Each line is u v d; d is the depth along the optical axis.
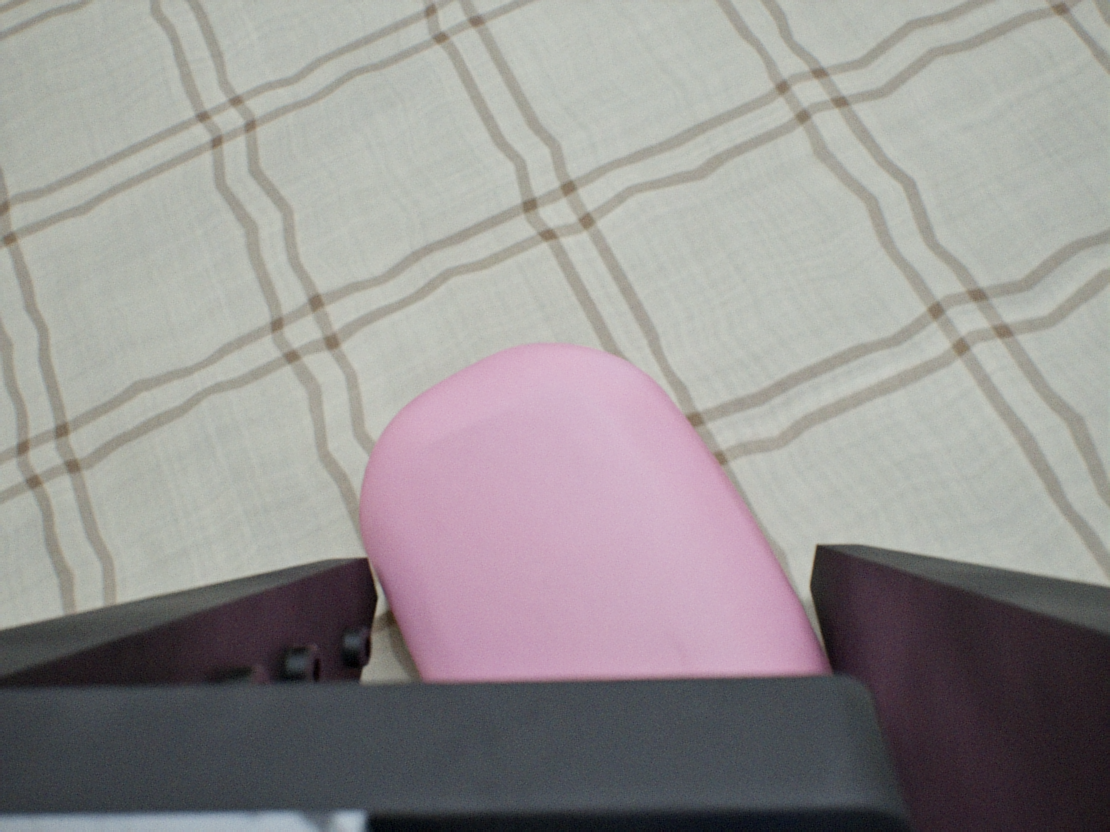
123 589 0.171
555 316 0.176
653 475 0.139
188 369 0.184
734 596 0.133
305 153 0.197
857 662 0.122
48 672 0.063
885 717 0.110
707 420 0.166
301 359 0.181
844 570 0.127
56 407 0.185
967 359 0.164
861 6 0.190
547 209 0.185
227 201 0.196
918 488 0.158
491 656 0.138
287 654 0.110
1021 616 0.073
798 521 0.159
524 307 0.178
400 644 0.161
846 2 0.191
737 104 0.187
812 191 0.178
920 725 0.098
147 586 0.170
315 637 0.120
